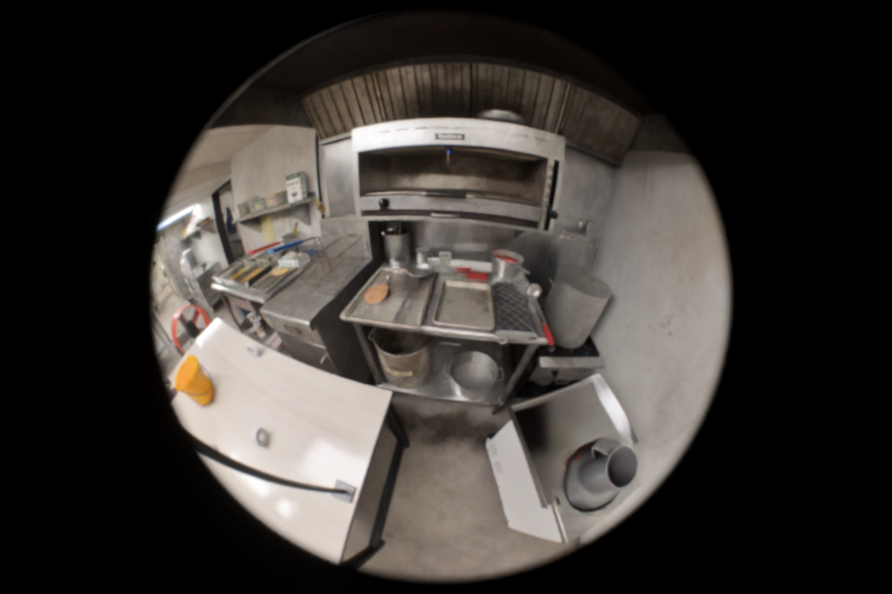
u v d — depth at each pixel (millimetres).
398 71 508
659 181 433
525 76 457
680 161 232
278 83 298
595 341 1088
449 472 875
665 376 419
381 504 545
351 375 1044
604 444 350
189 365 304
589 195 944
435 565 283
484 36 248
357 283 1068
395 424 694
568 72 337
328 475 325
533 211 722
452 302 881
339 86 540
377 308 826
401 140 625
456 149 682
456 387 1103
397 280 1029
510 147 590
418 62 457
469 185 1049
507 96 601
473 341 1522
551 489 331
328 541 133
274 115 455
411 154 854
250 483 179
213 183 923
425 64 472
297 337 808
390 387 1157
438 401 1328
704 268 252
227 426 301
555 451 447
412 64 466
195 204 1143
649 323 607
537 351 1011
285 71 235
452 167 999
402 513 612
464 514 620
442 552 377
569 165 872
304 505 212
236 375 502
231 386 448
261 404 447
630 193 698
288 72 255
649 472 228
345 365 978
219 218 1451
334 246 1173
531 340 706
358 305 836
